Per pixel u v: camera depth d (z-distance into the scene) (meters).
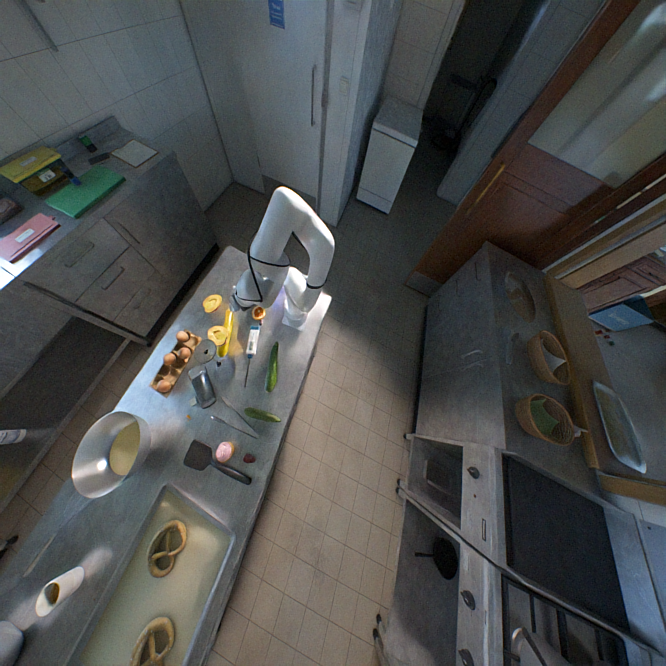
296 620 1.065
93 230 0.955
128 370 1.456
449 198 3.031
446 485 1.280
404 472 1.458
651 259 1.689
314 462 1.408
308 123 1.569
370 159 2.184
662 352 2.465
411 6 1.823
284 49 1.262
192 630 0.453
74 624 0.426
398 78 2.265
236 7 1.189
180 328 0.761
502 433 0.784
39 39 0.851
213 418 0.619
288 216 0.381
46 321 0.896
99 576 0.465
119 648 0.421
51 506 0.501
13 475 0.949
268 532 1.211
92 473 0.496
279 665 0.984
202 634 0.456
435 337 1.622
